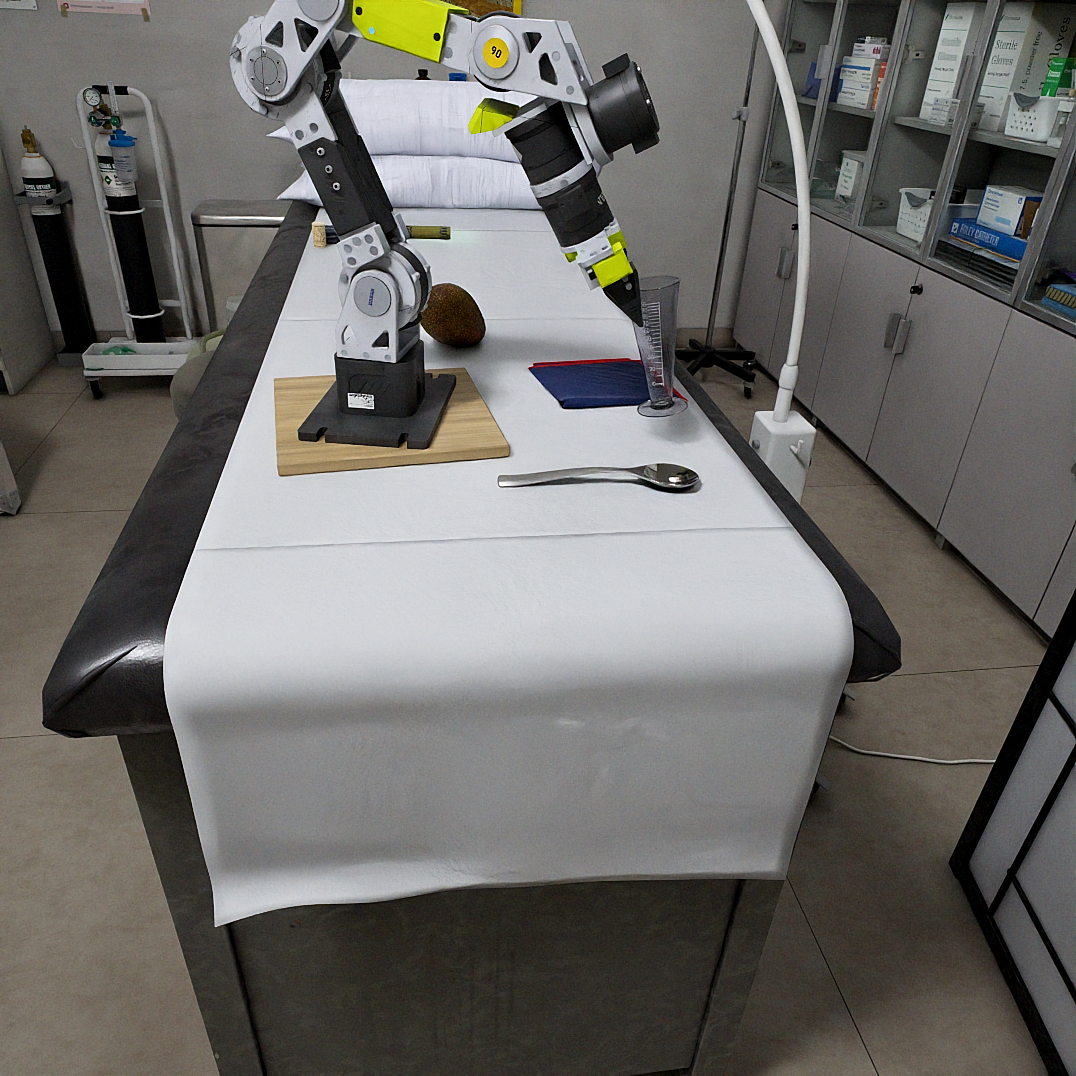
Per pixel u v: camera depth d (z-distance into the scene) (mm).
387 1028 914
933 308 2352
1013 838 1306
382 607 615
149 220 3228
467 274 1418
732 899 881
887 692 1865
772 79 3286
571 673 617
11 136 3019
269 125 3119
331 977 851
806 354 3106
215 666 579
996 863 1349
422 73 3002
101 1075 1134
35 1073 1133
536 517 733
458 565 664
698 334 3793
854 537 2437
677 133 3339
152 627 595
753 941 914
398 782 655
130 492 2485
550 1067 1010
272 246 1590
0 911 1331
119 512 2385
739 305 3704
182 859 718
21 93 2956
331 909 794
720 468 832
